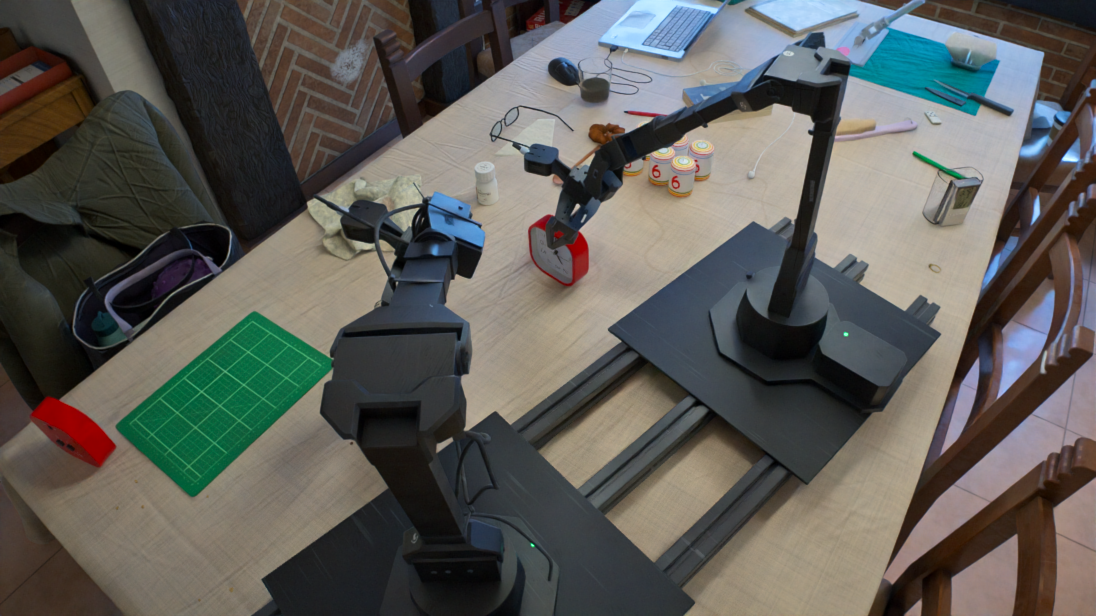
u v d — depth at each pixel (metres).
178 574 0.893
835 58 0.782
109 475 1.001
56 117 1.934
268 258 1.320
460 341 0.512
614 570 0.835
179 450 1.026
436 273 0.625
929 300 1.182
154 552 0.915
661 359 1.056
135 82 1.944
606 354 1.075
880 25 1.753
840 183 1.415
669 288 1.158
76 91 1.950
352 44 2.564
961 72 1.724
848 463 0.974
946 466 1.139
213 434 1.045
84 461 1.016
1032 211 1.568
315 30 2.397
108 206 1.449
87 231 1.461
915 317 1.110
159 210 1.531
